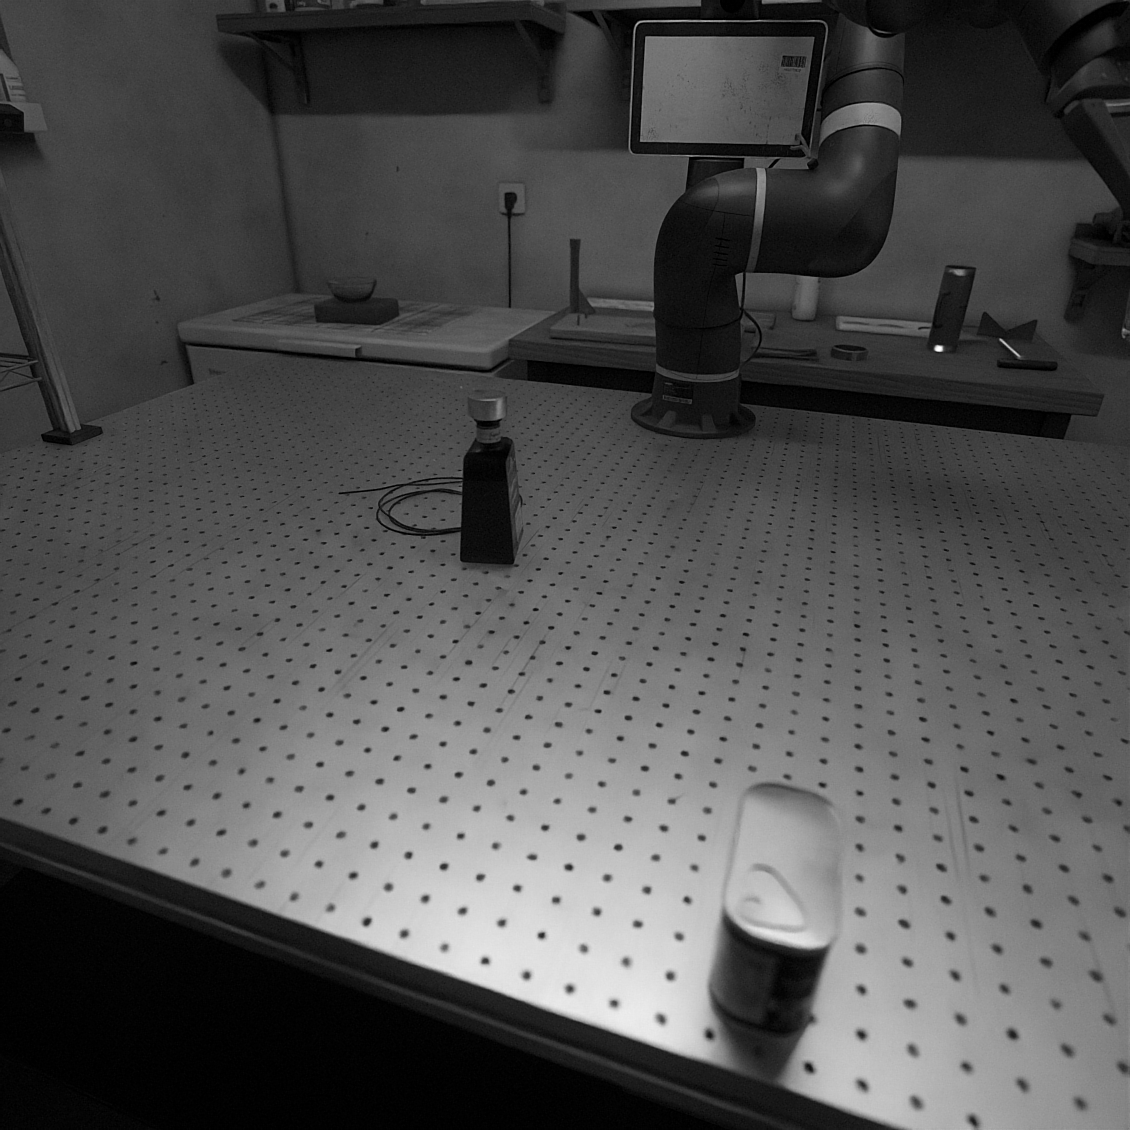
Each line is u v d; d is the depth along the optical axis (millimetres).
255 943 491
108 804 512
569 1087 951
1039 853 487
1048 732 591
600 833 499
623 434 1198
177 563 810
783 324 2037
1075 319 1999
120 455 1091
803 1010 369
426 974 419
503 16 1836
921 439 1200
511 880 465
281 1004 1037
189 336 2119
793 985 356
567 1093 944
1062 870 482
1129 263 1715
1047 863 480
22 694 613
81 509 928
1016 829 507
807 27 970
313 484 1004
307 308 2289
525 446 1141
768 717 603
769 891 368
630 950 425
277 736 575
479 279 2455
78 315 1880
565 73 2100
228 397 1348
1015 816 515
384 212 2446
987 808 521
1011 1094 361
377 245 2507
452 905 449
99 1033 998
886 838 497
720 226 997
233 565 808
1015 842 495
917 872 473
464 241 2411
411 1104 930
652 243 2241
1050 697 629
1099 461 1127
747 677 649
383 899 452
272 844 486
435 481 1018
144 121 1968
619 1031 385
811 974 353
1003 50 1790
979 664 669
